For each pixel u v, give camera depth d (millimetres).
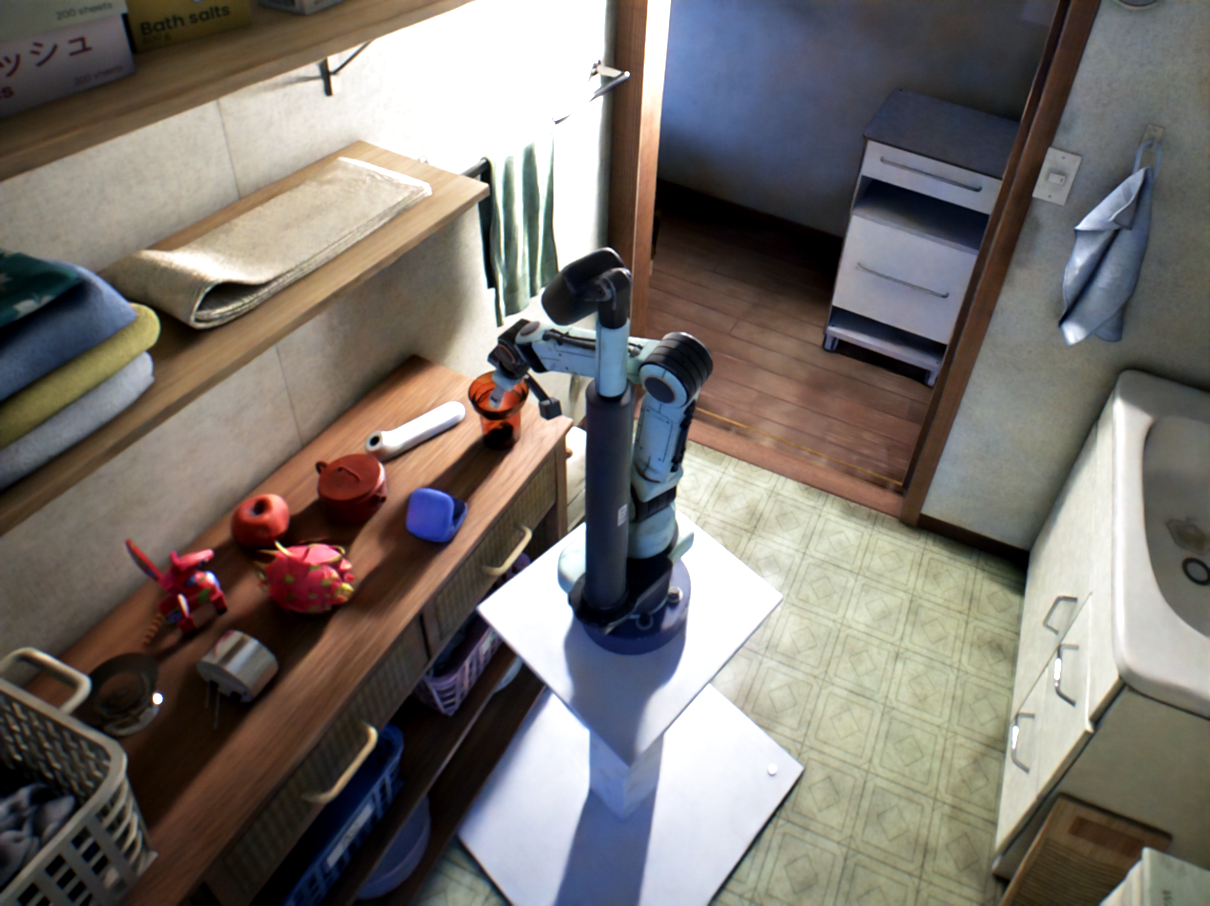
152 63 673
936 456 2082
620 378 818
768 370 2675
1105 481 1612
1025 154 1641
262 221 922
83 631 926
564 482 1425
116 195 830
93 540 909
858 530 2186
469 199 1075
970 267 2453
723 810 1533
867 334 2746
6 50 555
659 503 1051
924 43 2870
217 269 830
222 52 712
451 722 1330
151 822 784
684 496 2186
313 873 1033
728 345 2747
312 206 965
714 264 3131
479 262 1555
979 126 2552
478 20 1338
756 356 2724
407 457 1234
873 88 3007
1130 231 1549
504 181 1404
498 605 1172
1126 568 1306
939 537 2208
